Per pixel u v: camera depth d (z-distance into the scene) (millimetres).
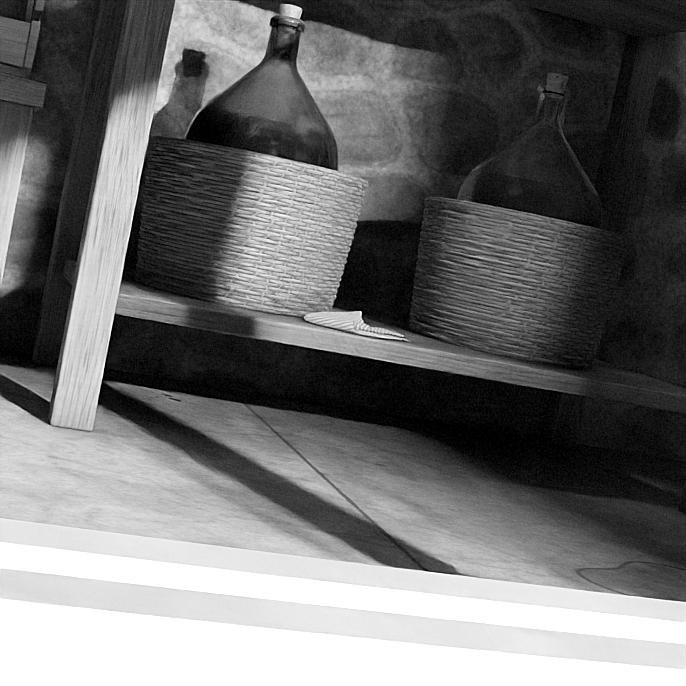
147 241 1675
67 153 1928
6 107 1452
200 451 1485
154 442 1482
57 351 1894
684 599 1240
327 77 2028
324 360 2084
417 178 2094
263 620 207
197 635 199
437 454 1819
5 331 1927
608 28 2063
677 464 2252
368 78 2048
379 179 2067
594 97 2150
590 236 1720
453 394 2158
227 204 1597
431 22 2059
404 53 2050
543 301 1717
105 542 233
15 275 1935
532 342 1728
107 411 1619
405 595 242
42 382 1736
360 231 2075
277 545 1131
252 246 1605
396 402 2141
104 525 1078
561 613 252
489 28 2080
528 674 216
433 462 1744
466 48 2083
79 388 1452
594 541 1432
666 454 2302
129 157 1431
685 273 2251
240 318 1514
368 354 1566
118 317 1980
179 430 1591
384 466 1636
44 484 1176
